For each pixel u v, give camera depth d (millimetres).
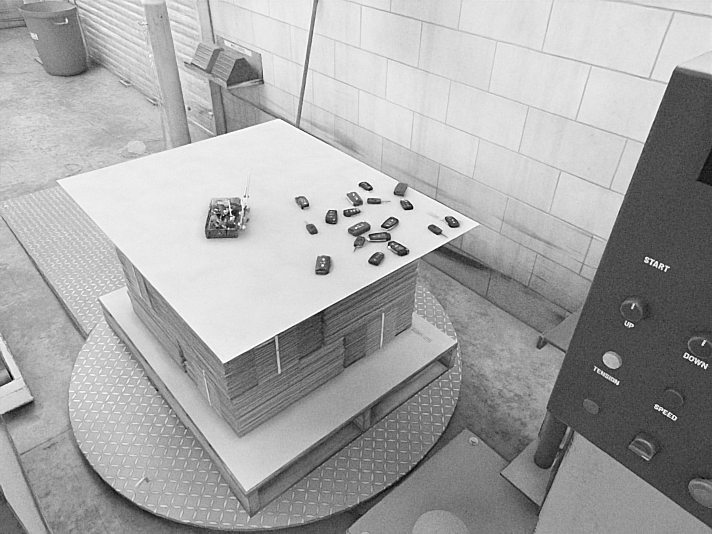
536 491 1746
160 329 2050
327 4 2808
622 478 973
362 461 1922
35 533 1629
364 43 2713
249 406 1770
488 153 2393
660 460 774
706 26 1621
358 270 1632
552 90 2054
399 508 1775
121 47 5023
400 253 1686
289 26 3121
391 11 2501
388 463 1918
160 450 1943
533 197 2304
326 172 2140
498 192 2435
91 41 5593
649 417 759
